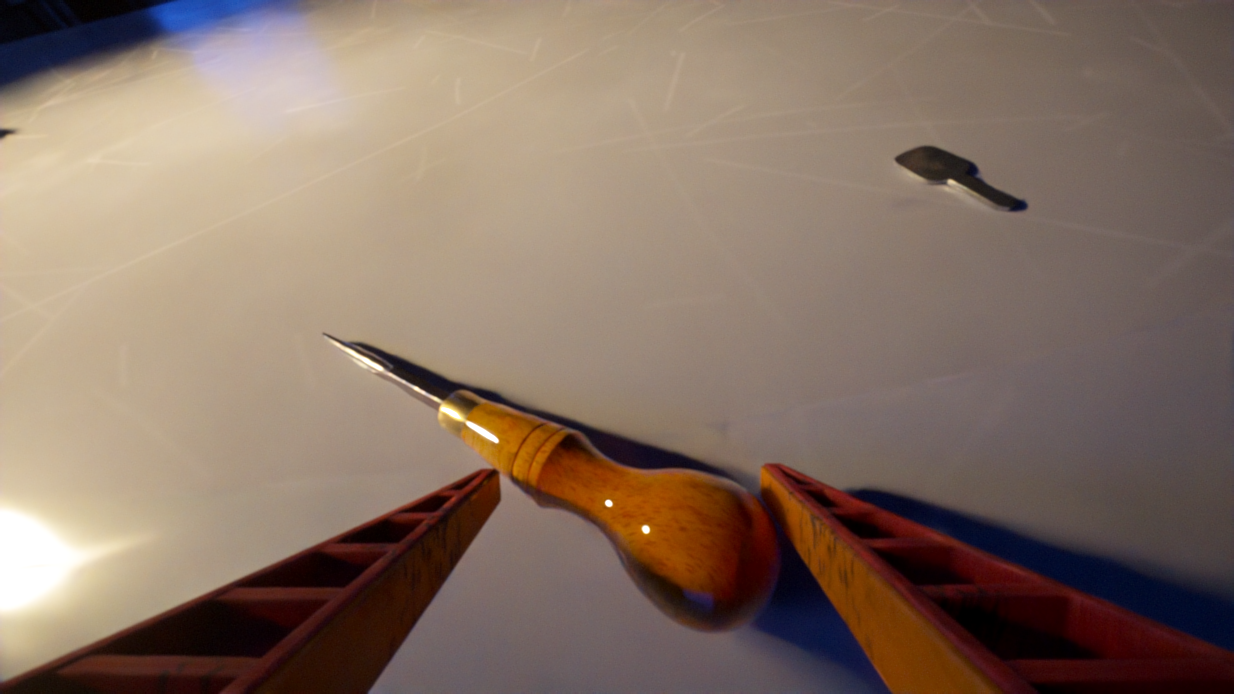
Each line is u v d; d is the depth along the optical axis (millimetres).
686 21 342
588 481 104
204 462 148
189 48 503
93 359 189
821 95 244
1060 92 216
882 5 311
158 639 51
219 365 176
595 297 172
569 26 371
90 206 282
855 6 317
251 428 155
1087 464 112
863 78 250
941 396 128
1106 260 150
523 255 193
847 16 307
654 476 99
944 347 138
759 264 171
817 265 166
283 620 56
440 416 130
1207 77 208
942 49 259
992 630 51
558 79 306
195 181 284
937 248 164
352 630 54
